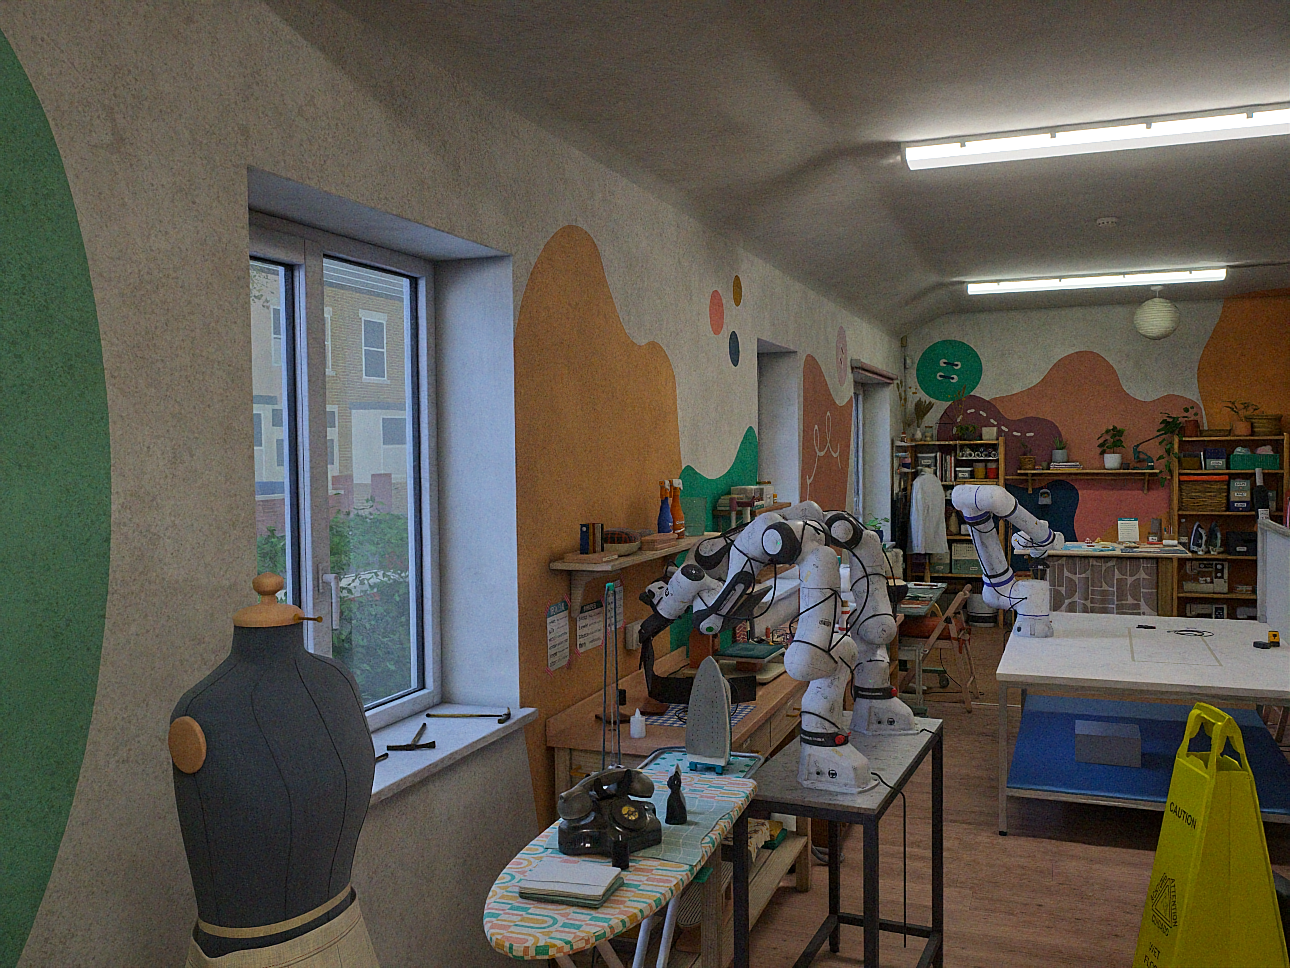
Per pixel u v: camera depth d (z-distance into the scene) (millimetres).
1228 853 3147
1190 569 9819
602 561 3291
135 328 1843
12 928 1629
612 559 3364
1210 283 8883
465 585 3205
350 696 1688
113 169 1799
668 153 3968
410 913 2627
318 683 1633
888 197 5628
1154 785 4853
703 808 2580
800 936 3918
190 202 1958
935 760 3616
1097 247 7161
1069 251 7301
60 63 1704
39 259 1669
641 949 2580
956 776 5769
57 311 1700
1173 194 5635
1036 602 5721
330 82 2332
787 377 6489
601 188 3704
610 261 3779
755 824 4107
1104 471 10055
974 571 10379
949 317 10689
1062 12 3221
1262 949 3143
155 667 1885
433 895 2723
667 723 3445
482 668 3196
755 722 3471
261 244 2474
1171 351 10022
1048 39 3436
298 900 1554
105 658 1787
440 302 3196
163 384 1900
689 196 4467
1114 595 8258
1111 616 6374
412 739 2803
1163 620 6212
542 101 3209
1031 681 4812
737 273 5258
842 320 7774
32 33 1657
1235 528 9874
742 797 2662
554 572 3368
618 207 3846
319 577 2661
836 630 5750
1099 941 3852
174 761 1478
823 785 2918
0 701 1610
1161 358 10053
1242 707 7176
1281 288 9229
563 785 3310
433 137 2714
